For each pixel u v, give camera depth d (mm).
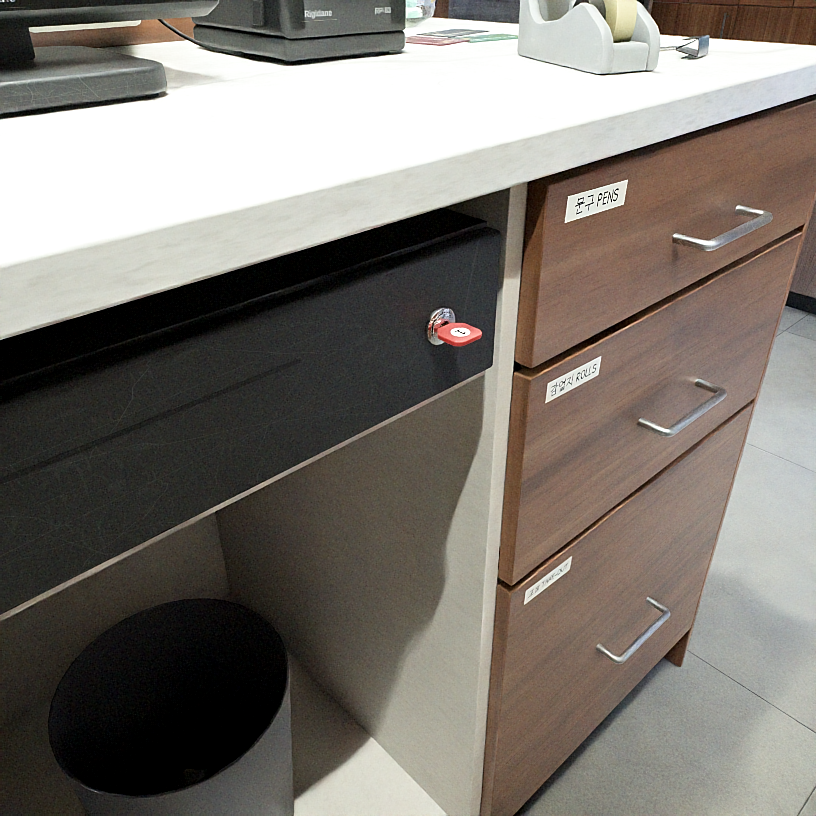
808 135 733
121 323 356
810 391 1960
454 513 664
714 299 732
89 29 797
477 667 732
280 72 654
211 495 392
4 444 305
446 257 447
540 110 496
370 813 917
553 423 604
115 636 829
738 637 1272
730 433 928
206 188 345
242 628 864
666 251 623
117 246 294
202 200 328
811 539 1478
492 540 648
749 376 894
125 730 876
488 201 498
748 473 1661
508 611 686
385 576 805
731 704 1161
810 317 2342
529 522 643
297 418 414
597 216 530
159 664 884
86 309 295
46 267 279
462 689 771
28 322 282
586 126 474
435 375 484
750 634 1277
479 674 736
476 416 591
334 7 685
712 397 752
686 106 548
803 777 1061
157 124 468
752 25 4175
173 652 886
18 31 549
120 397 333
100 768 834
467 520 653
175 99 543
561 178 490
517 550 648
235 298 380
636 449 743
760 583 1378
